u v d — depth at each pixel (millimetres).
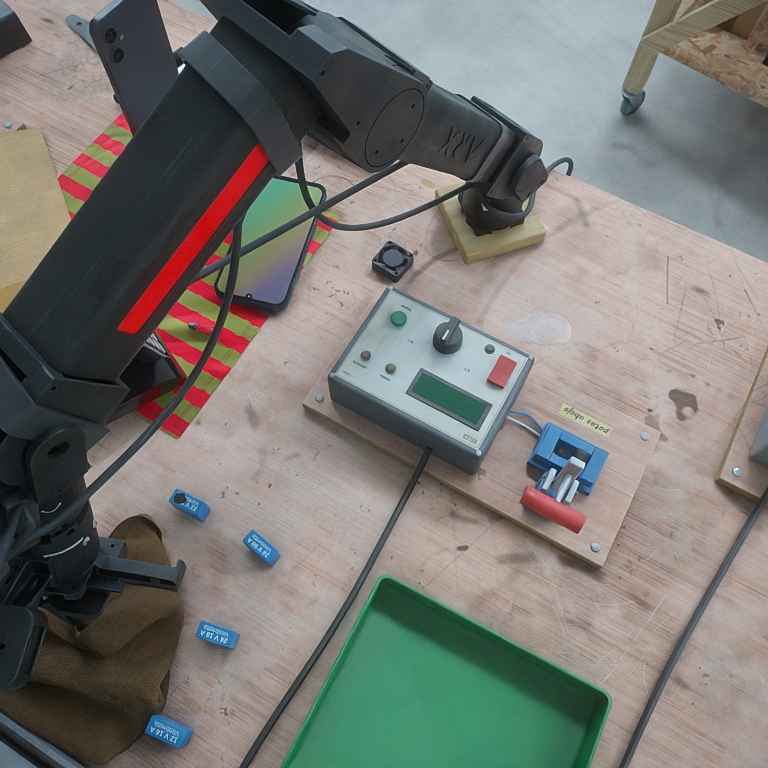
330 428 663
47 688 567
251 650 584
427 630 588
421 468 632
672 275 737
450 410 603
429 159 498
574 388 683
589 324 712
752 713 570
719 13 1457
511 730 559
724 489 645
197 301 714
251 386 679
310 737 555
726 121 1856
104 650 550
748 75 1595
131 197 347
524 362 624
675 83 1908
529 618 597
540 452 622
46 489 391
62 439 371
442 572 611
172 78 752
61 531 448
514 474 635
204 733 558
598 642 590
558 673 563
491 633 559
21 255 729
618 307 720
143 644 575
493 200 685
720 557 620
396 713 563
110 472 452
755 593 608
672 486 645
